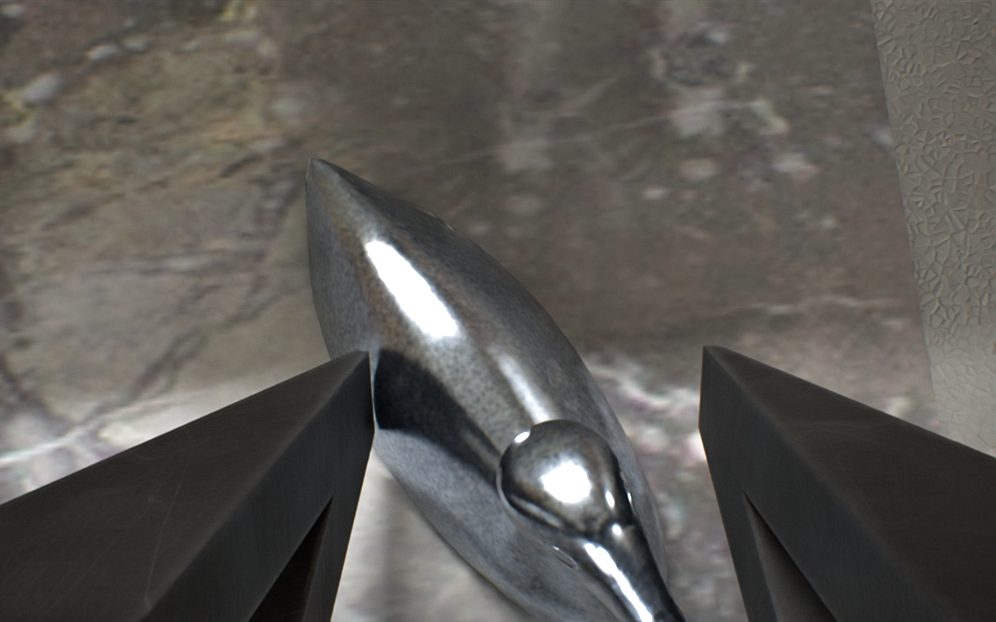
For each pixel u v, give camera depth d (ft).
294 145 0.526
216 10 0.535
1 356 0.511
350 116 0.528
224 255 0.518
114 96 0.529
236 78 0.530
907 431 0.371
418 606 0.496
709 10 0.536
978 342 0.517
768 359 0.513
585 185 0.524
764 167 0.526
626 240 0.520
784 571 0.405
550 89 0.530
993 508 0.316
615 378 0.511
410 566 0.499
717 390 0.451
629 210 0.522
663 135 0.527
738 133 0.528
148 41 0.533
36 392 0.509
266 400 0.413
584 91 0.530
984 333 0.518
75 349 0.512
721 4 0.537
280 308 0.515
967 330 0.518
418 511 0.502
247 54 0.532
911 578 0.283
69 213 0.521
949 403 0.513
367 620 0.495
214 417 0.396
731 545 0.446
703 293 0.517
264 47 0.533
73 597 0.279
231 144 0.526
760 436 0.399
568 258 0.519
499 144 0.526
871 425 0.378
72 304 0.515
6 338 0.512
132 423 0.507
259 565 0.350
